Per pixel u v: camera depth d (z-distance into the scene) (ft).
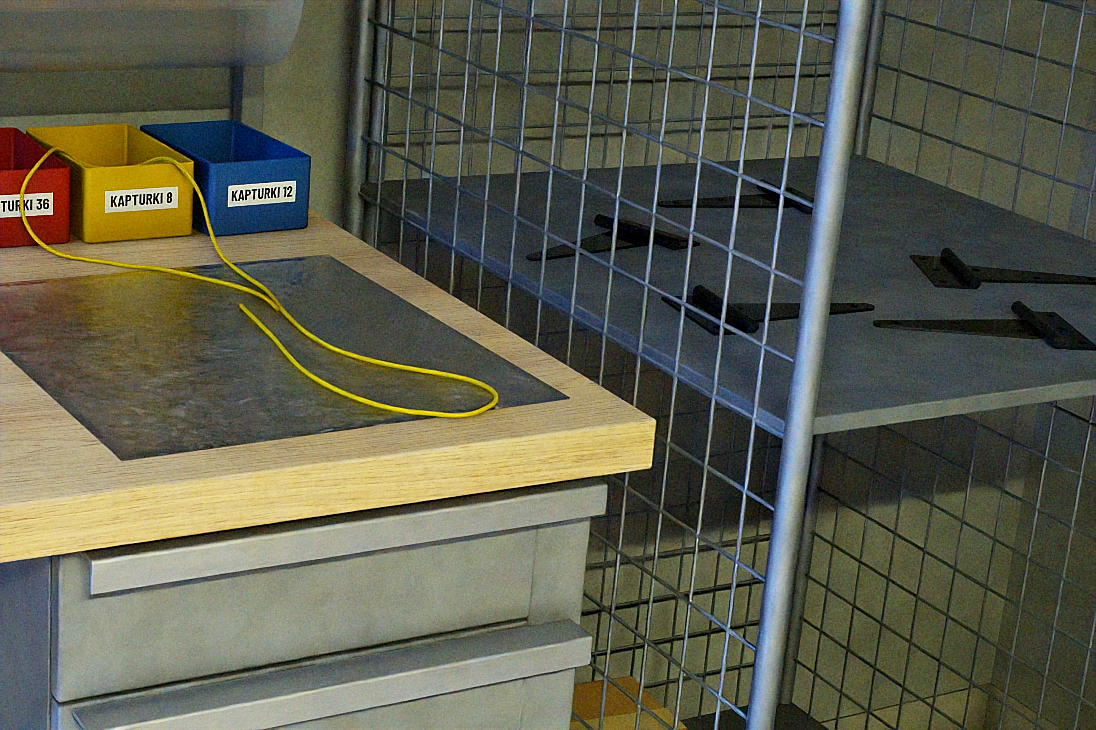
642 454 5.174
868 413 5.366
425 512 4.884
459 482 4.914
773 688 5.367
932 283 6.551
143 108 6.907
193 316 5.621
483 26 7.467
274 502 4.670
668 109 7.998
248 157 6.803
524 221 6.203
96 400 4.960
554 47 7.648
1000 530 9.735
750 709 5.406
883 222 7.243
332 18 7.154
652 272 6.405
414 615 5.099
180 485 4.535
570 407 5.194
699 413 8.277
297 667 4.970
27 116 6.714
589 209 7.069
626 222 6.787
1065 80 9.026
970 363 5.810
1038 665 9.753
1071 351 5.997
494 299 7.866
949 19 8.578
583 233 6.769
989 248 7.028
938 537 9.534
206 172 6.310
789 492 5.189
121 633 4.694
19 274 5.843
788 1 8.127
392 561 5.014
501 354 5.538
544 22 5.999
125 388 5.054
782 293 6.308
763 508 8.917
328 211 7.384
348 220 7.172
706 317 5.456
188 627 4.779
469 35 6.383
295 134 7.222
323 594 4.942
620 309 6.012
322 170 7.321
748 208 7.269
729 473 8.462
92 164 6.657
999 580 9.843
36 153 6.334
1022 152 7.492
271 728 4.988
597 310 5.984
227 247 6.271
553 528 5.231
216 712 4.758
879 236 7.056
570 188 7.324
